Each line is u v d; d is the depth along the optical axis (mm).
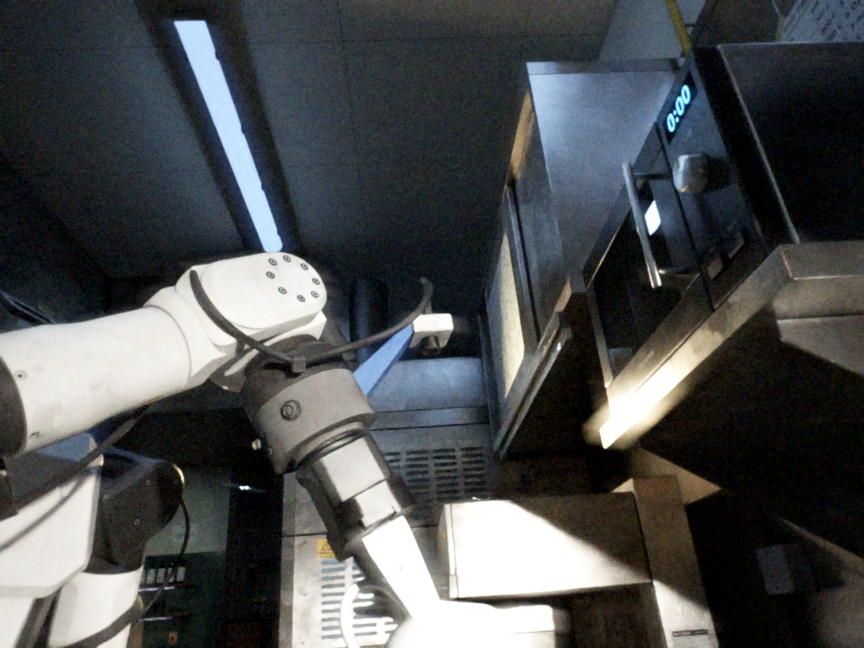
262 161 2504
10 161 2401
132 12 1874
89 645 733
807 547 1174
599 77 1429
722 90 653
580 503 1411
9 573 543
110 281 3203
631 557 1362
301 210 2814
